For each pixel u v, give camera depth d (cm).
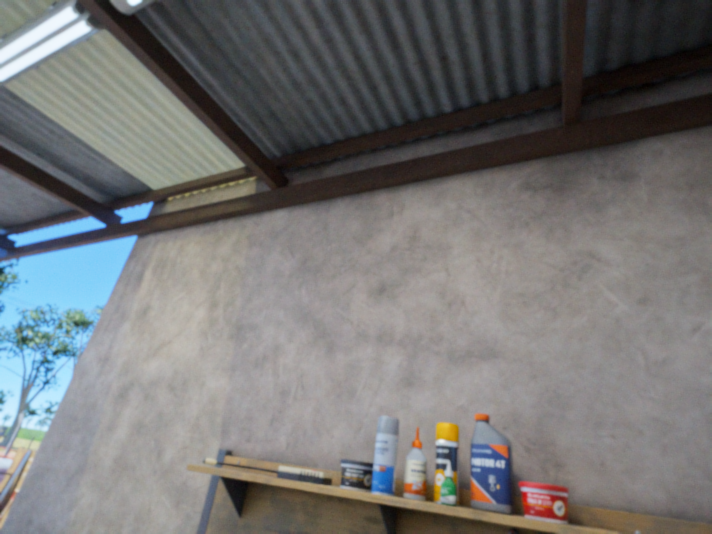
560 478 104.0
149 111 189.7
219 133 174.9
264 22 143.7
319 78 163.7
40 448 195.5
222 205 223.1
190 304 200.8
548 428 110.5
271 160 211.8
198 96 162.3
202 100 164.1
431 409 126.2
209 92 175.2
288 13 139.4
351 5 134.6
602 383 110.3
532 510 90.6
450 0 130.5
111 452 174.5
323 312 163.0
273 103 178.0
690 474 94.0
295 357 158.0
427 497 111.9
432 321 140.7
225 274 200.7
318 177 207.2
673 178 129.6
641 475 97.6
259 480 117.4
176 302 206.3
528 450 109.9
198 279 207.9
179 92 155.9
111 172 240.1
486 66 150.7
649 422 101.9
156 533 145.8
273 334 168.5
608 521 93.7
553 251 134.6
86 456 179.7
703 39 134.2
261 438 146.7
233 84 170.2
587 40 138.3
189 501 146.5
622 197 133.6
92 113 195.0
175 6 141.4
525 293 131.6
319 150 198.1
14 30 145.7
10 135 218.9
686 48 137.0
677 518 91.4
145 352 197.4
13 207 294.2
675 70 137.3
